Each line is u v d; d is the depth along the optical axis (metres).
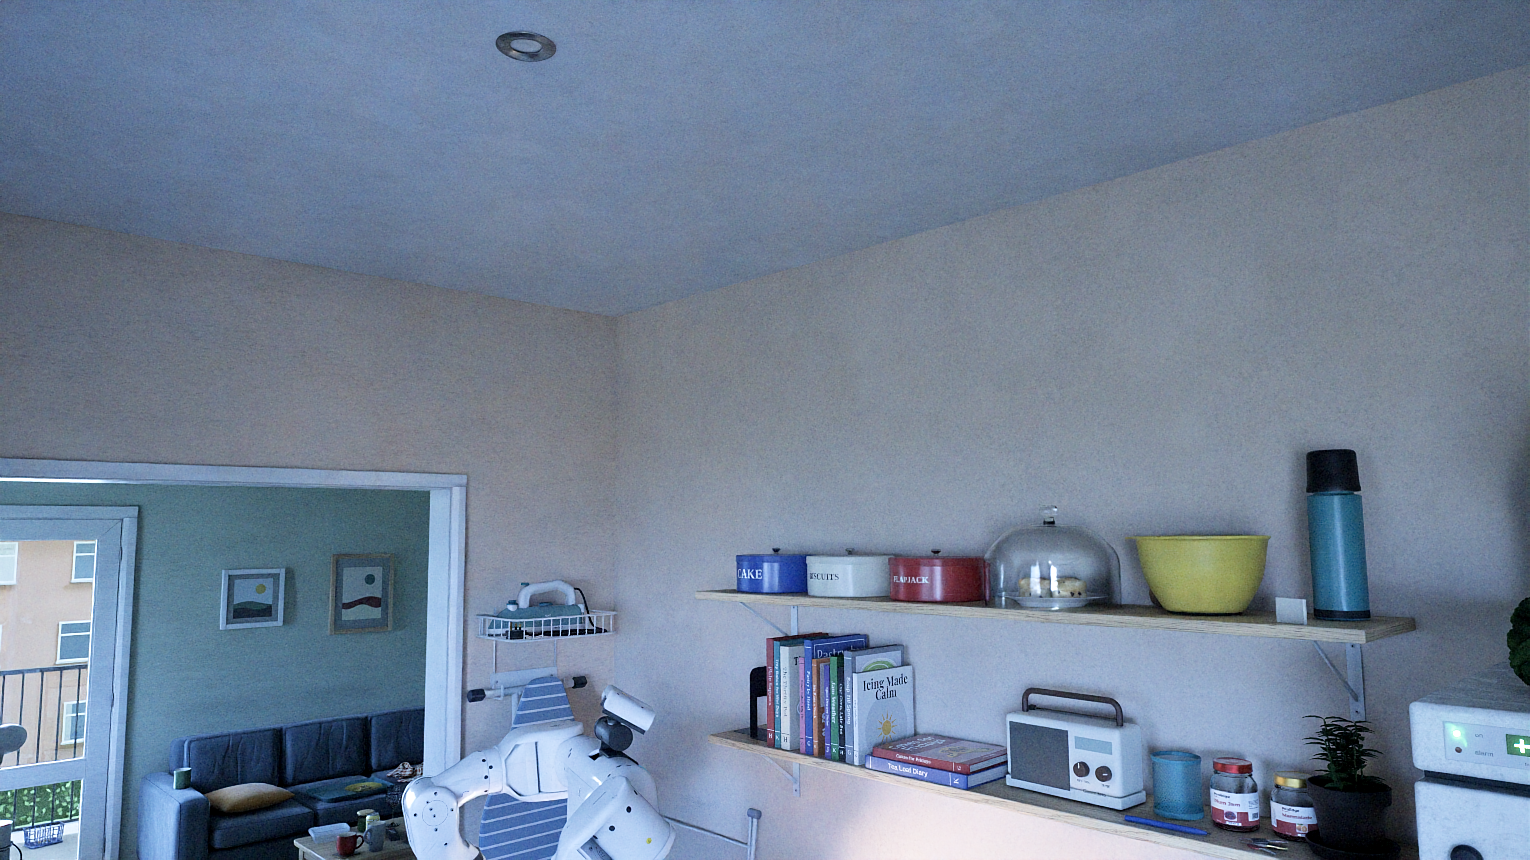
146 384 2.292
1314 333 1.702
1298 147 1.740
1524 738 0.946
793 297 2.632
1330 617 1.533
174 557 5.918
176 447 2.324
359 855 4.725
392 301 2.712
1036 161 1.891
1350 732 1.521
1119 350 1.957
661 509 2.984
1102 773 1.754
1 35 1.385
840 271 2.515
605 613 2.822
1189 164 1.879
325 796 5.725
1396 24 1.387
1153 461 1.893
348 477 2.574
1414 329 1.595
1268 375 1.752
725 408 2.802
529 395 2.981
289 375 2.511
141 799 5.581
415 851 1.895
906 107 1.645
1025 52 1.459
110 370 2.245
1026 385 2.104
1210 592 1.608
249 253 2.462
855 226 2.285
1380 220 1.640
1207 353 1.832
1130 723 1.893
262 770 5.850
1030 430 2.090
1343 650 1.639
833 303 2.525
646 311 3.103
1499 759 0.959
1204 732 1.792
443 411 2.788
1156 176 1.925
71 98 1.585
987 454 2.163
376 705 6.666
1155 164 1.912
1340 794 1.470
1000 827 2.081
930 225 2.282
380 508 6.793
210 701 5.987
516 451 2.936
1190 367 1.853
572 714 2.858
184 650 5.914
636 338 3.132
